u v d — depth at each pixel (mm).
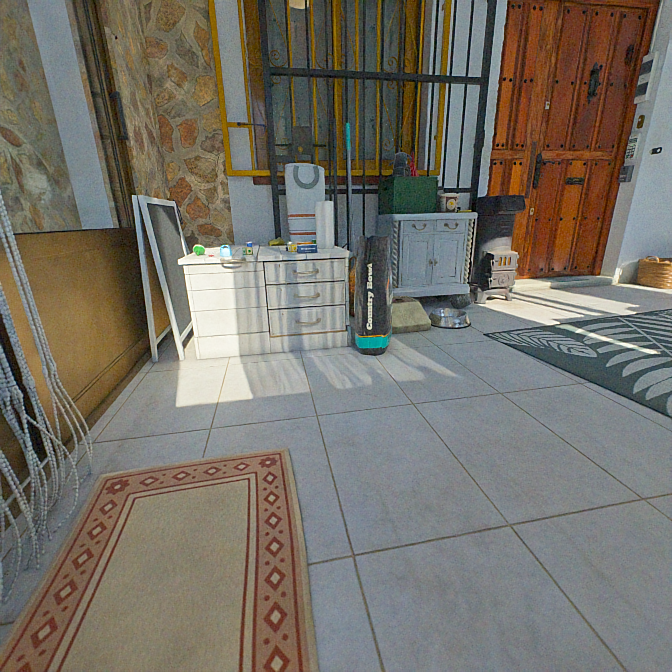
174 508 767
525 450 933
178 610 565
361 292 1491
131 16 1749
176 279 1684
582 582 597
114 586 605
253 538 690
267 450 952
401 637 525
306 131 2143
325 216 1727
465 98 2259
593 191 2920
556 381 1310
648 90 2628
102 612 565
